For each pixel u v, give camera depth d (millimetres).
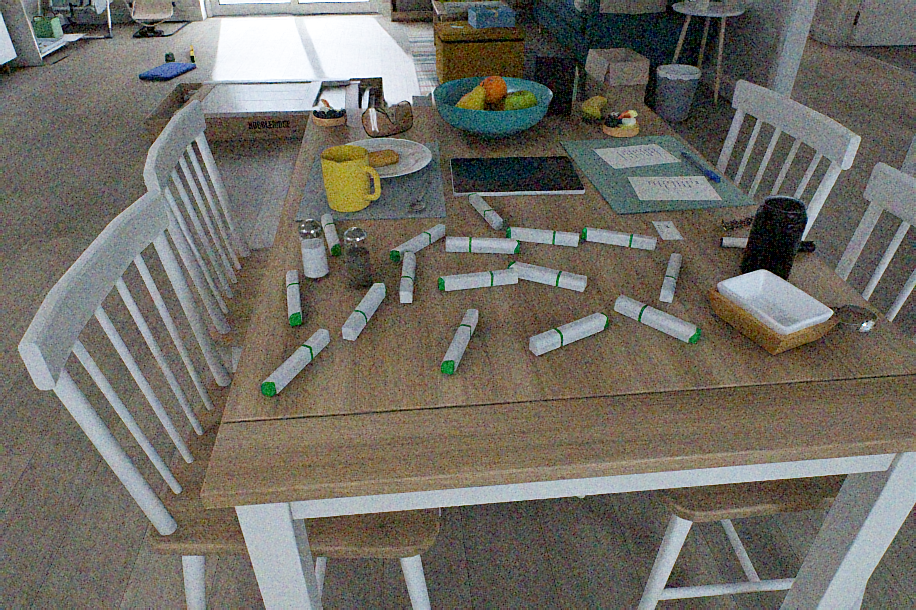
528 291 908
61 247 2554
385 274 948
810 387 738
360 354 791
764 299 843
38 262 2457
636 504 1510
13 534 1448
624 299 855
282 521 707
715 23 4292
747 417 698
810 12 3445
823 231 2642
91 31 6007
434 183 1214
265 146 3482
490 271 915
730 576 1356
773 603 1305
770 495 973
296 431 683
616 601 1310
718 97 4196
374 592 1329
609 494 1535
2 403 1806
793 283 923
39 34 5335
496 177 1224
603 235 1015
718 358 782
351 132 1462
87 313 824
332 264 972
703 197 1155
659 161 1298
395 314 862
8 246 2563
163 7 5920
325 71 4778
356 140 1418
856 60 4989
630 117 1429
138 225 965
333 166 1059
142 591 1332
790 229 858
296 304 848
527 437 674
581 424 690
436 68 4456
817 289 909
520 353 792
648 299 890
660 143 1386
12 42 4833
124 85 4486
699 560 1387
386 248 1013
